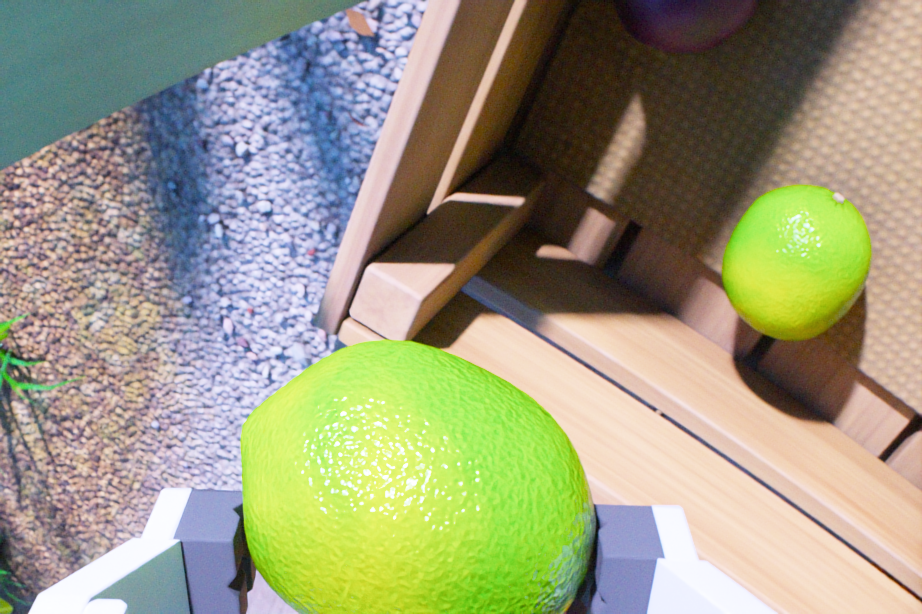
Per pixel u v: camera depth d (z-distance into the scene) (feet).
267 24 1.047
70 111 0.854
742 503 1.067
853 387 1.171
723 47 0.994
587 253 1.273
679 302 1.243
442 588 0.461
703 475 1.076
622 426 1.088
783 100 0.994
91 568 0.506
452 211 1.123
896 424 1.164
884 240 1.024
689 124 1.075
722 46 0.994
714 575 0.466
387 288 1.026
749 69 0.994
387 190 0.949
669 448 1.088
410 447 0.452
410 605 0.469
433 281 1.031
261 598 2.162
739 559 1.013
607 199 1.194
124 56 0.867
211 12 0.938
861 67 0.922
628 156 1.143
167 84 0.960
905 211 0.989
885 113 0.937
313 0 1.097
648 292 1.259
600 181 1.184
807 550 1.051
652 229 1.186
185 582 0.539
